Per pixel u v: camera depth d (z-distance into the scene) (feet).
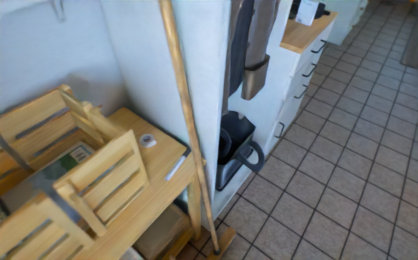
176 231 3.593
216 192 4.585
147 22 1.989
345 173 5.288
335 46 9.135
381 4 12.196
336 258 4.119
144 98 2.839
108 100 2.886
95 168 1.621
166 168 2.486
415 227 4.516
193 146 2.153
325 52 8.813
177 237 3.699
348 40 9.488
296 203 4.783
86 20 2.233
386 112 6.676
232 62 2.991
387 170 5.369
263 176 5.185
